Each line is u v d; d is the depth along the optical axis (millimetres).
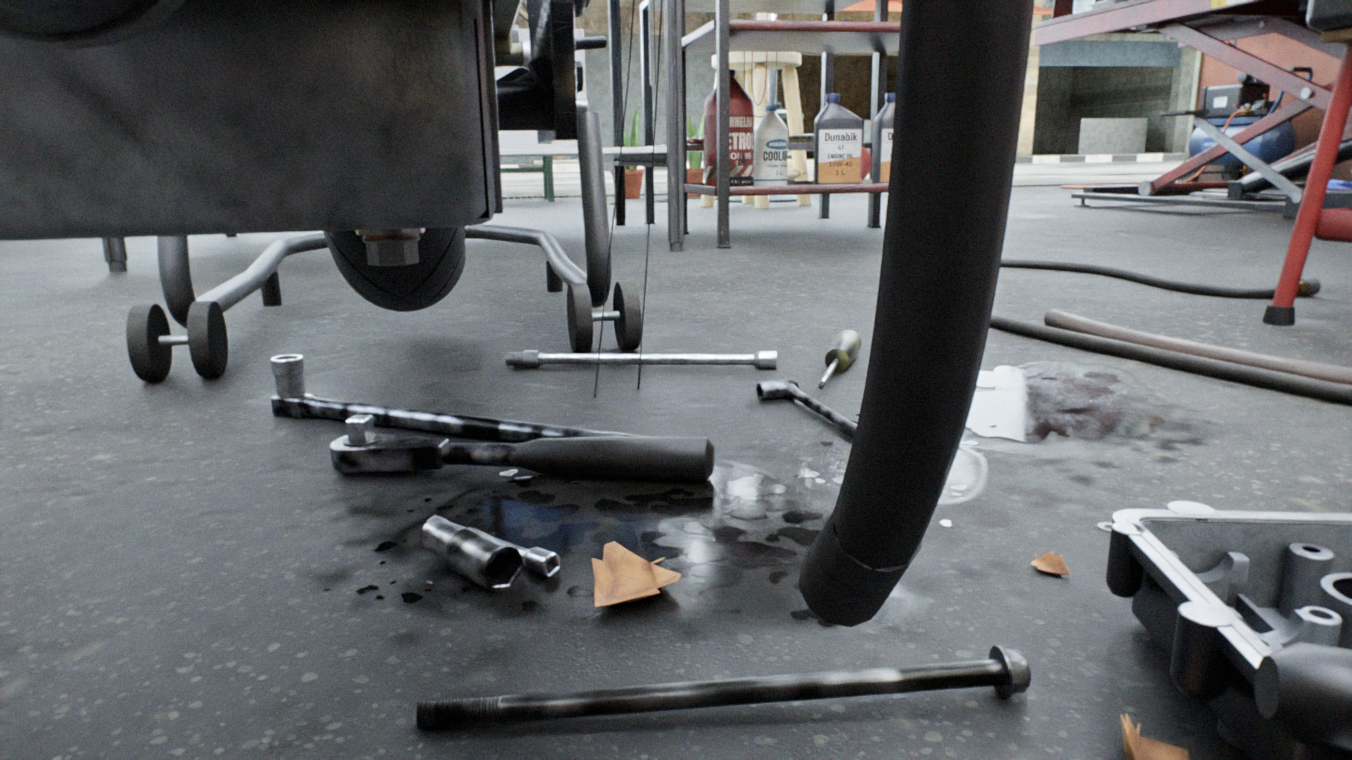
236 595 437
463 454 595
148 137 288
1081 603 417
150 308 856
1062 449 633
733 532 500
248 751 321
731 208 3683
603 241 966
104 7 184
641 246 2146
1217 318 1117
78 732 333
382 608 422
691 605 419
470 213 318
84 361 969
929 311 181
